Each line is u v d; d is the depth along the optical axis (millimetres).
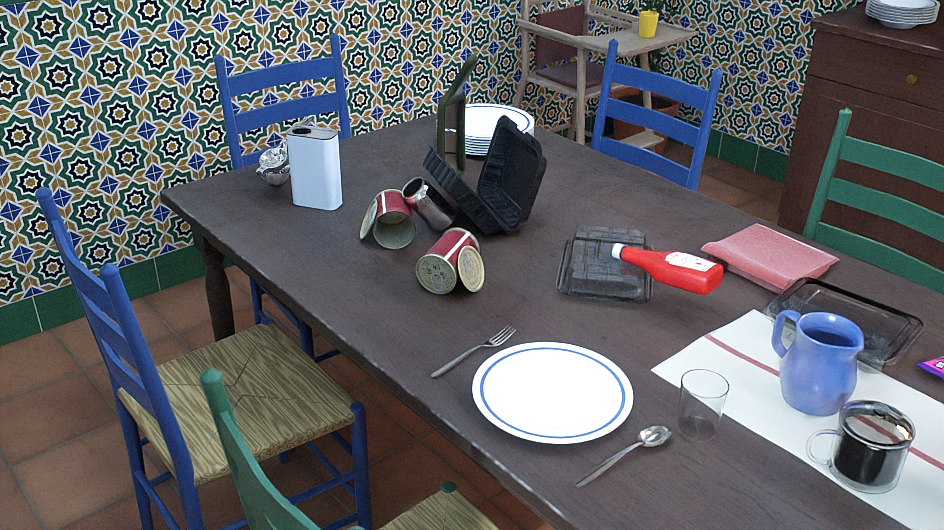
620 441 1360
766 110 3928
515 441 1356
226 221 1966
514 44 3775
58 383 2656
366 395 2630
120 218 2911
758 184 3966
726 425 1396
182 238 3092
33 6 2491
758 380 1497
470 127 2349
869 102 3087
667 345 1582
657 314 1669
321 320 1635
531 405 1423
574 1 3912
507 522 2207
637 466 1313
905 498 1264
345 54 3235
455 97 2057
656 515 1229
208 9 2829
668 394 1461
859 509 1245
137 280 3039
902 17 2991
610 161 2289
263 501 1117
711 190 3904
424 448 2435
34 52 2540
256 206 2033
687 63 4172
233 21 2900
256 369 1994
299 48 3101
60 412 2541
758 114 3965
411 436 2477
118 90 2742
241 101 3034
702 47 4079
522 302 1698
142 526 2137
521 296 1716
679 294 1732
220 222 1962
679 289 1748
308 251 1856
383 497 2273
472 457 1365
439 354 1548
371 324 1625
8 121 2567
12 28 2478
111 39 2667
